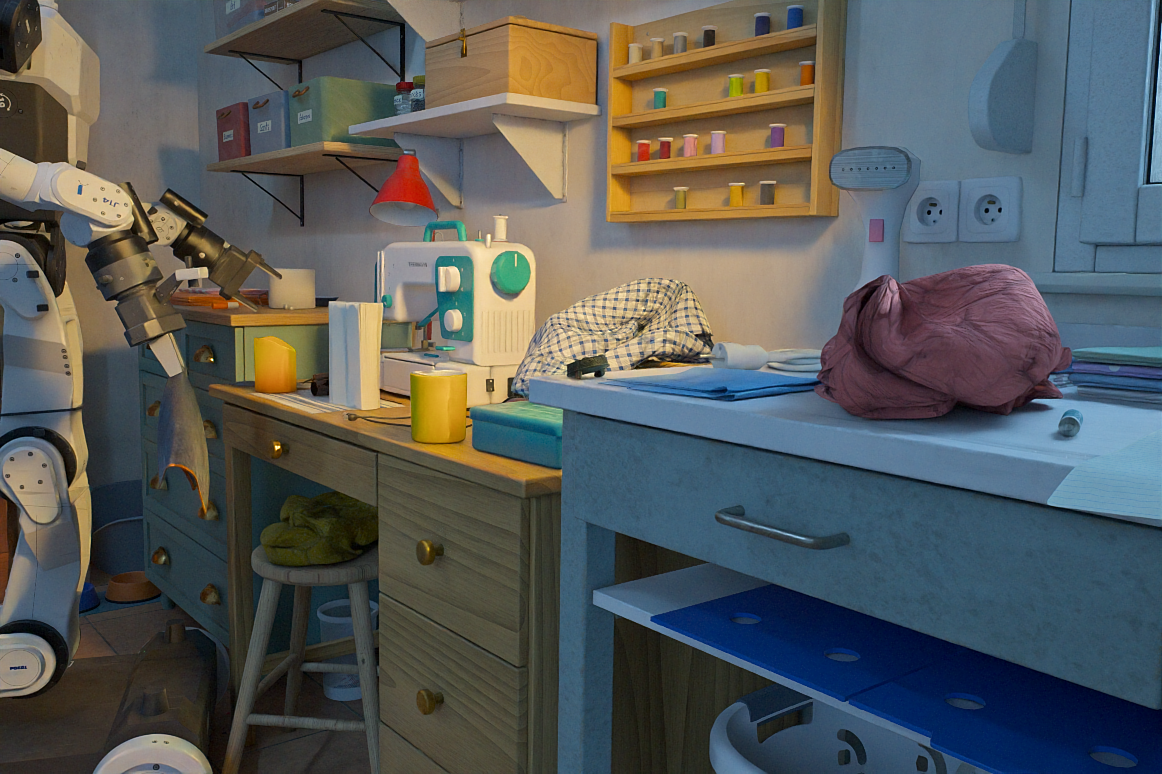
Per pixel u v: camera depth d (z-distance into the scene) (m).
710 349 1.442
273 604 1.893
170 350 1.535
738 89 1.622
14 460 1.750
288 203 3.116
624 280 1.912
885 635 0.950
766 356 1.171
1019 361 0.779
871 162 1.282
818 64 1.469
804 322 1.584
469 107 1.892
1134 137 1.172
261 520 2.321
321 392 1.879
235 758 1.877
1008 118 1.244
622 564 1.317
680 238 1.788
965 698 0.823
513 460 1.307
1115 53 1.183
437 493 1.366
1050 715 0.784
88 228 1.477
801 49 1.551
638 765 1.370
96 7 3.473
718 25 1.682
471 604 1.313
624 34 1.831
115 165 3.556
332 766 2.034
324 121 2.356
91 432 3.589
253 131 2.686
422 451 1.376
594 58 1.922
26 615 1.824
